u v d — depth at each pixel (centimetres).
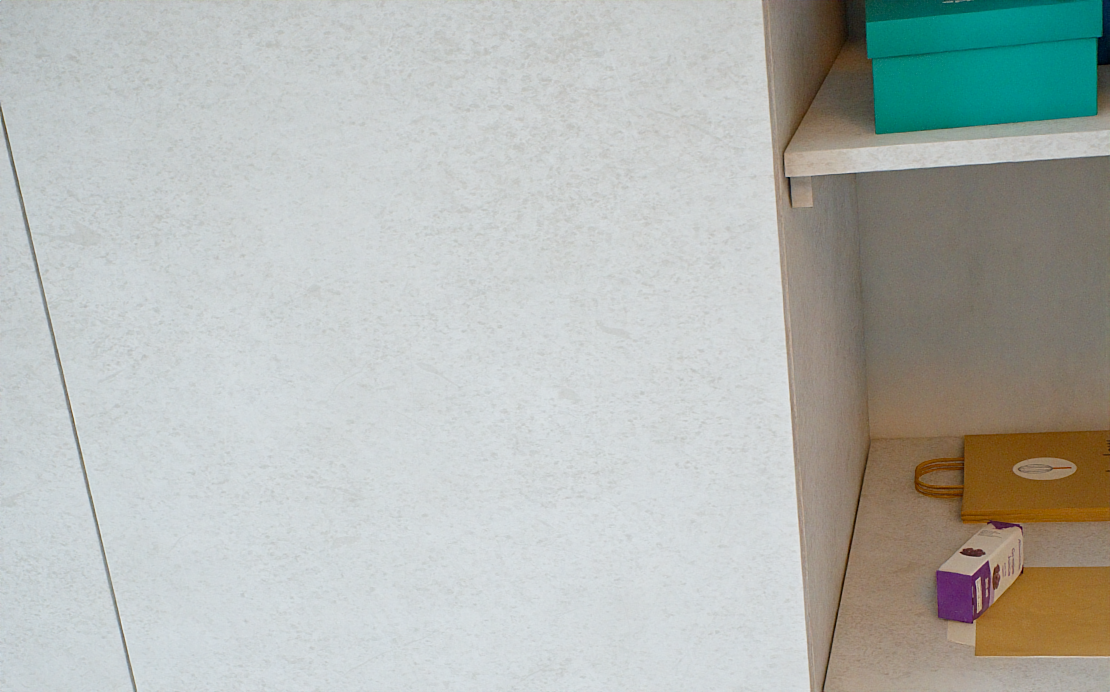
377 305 136.1
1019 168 185.7
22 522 152.1
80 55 133.8
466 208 131.3
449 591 144.7
